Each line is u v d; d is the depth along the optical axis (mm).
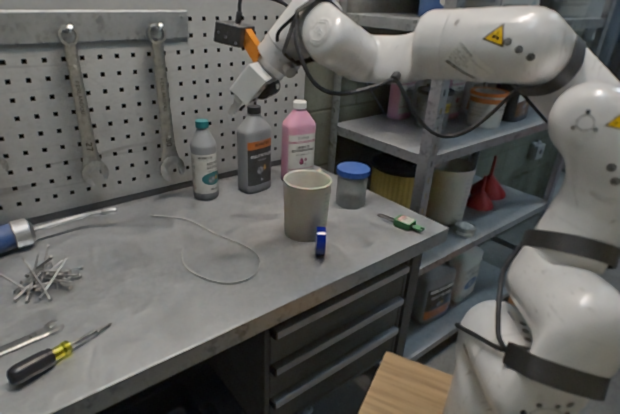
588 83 451
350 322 1058
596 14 2058
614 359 445
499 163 2451
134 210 1122
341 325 1037
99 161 1029
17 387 625
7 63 891
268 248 978
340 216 1126
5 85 903
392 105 1589
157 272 884
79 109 966
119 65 1023
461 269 1907
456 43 522
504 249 2668
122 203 1156
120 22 985
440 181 1657
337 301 969
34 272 802
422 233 1060
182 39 1090
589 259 480
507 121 1621
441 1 1182
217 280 866
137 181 1158
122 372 654
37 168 998
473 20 512
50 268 885
